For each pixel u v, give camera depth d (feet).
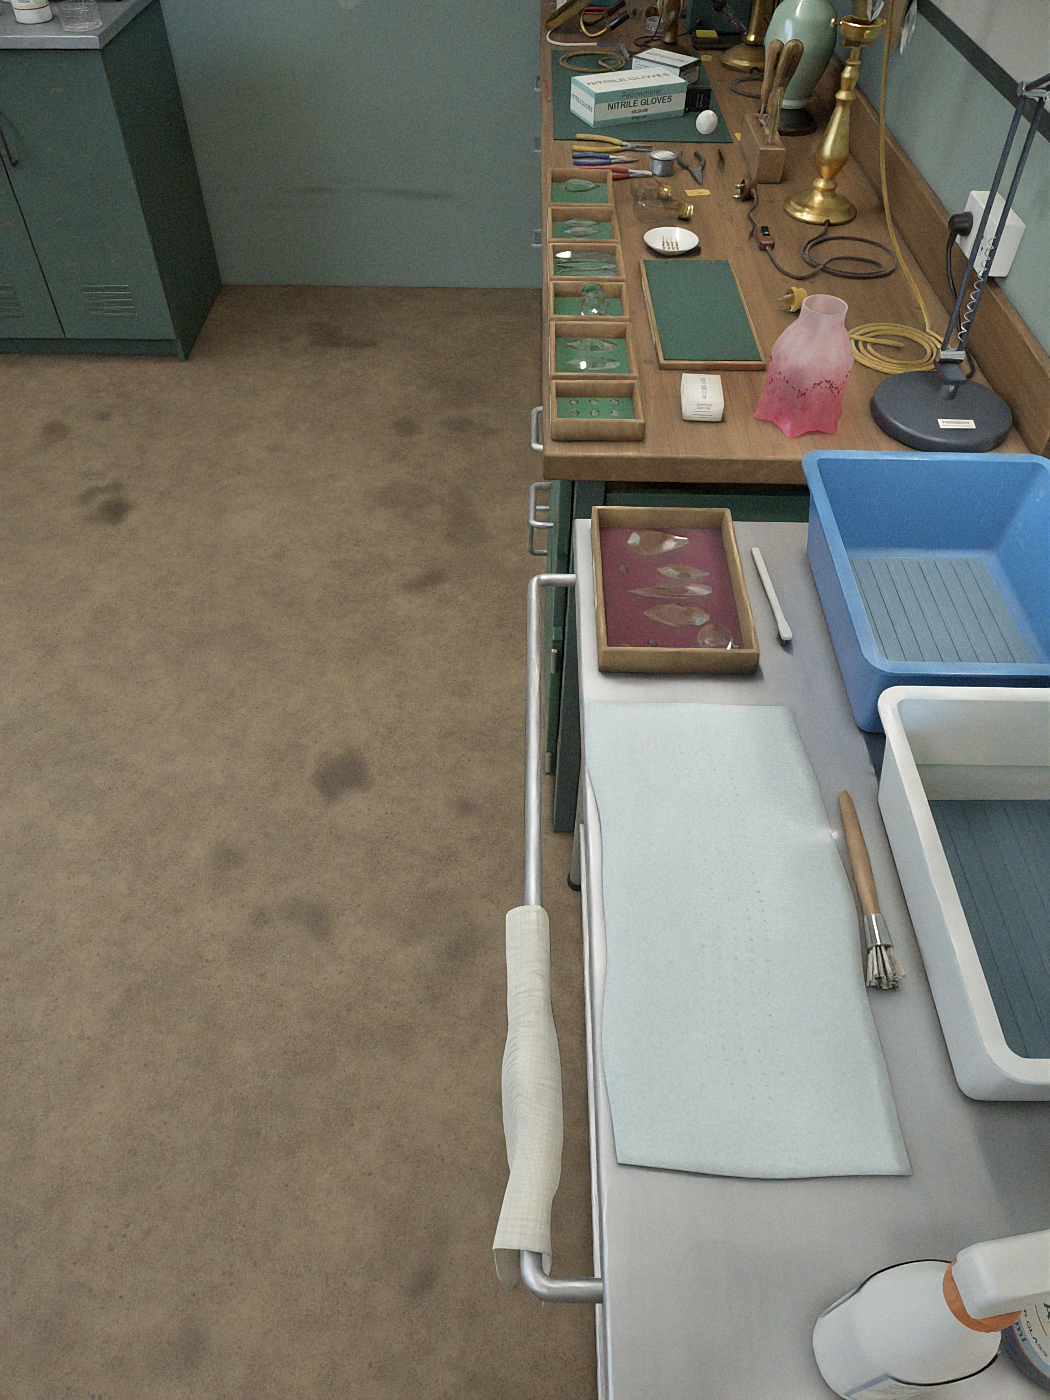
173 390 9.660
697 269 5.036
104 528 8.192
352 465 8.827
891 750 2.690
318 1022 5.331
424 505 8.439
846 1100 2.427
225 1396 4.195
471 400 9.578
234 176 10.315
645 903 2.796
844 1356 1.901
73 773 6.459
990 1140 2.380
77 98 8.140
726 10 7.705
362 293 11.080
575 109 6.686
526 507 8.432
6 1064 5.155
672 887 2.833
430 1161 4.854
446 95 9.710
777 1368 2.063
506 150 10.089
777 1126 2.383
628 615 3.593
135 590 7.674
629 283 5.017
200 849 6.071
